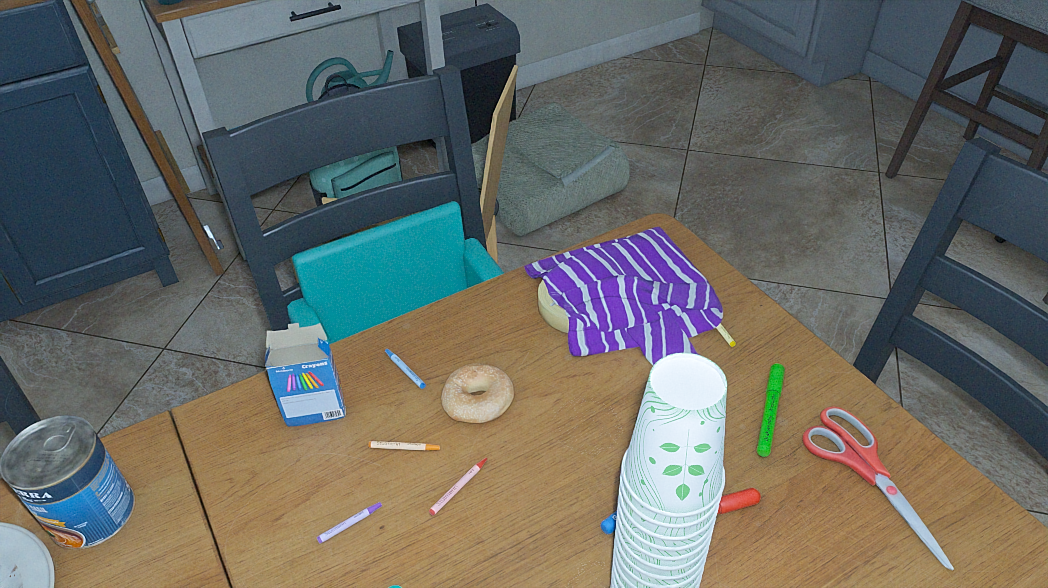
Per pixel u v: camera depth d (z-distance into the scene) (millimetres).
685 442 561
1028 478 1772
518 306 1102
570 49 3089
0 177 1879
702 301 1062
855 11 2866
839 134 2783
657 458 580
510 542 845
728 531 849
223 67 2450
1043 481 1766
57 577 828
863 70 3076
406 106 1244
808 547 833
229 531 862
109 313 2219
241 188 1162
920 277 1170
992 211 1072
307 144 1205
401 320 1088
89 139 1932
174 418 976
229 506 884
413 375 1006
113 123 1936
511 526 859
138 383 2032
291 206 2555
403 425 959
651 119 2881
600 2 3032
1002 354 2036
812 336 1049
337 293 1252
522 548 840
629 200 2537
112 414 1961
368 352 1046
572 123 2595
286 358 919
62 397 2004
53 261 2062
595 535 849
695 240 1195
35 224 1984
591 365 1021
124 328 2175
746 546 836
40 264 2049
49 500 790
